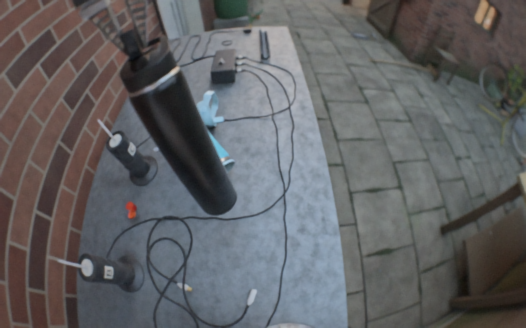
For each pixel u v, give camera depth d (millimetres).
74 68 423
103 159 568
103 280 277
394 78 2031
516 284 390
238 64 728
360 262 1098
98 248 419
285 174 527
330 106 1751
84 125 519
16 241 196
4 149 189
